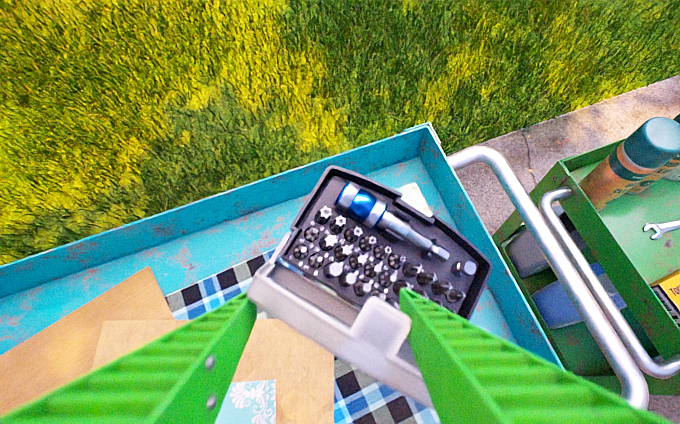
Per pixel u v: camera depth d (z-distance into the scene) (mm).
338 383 437
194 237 518
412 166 554
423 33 1668
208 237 518
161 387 93
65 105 1543
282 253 198
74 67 1637
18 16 1772
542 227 446
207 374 106
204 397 103
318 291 213
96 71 1642
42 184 1378
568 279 422
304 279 213
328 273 197
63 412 82
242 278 491
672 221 735
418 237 207
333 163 494
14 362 457
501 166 481
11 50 1656
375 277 210
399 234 206
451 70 1551
